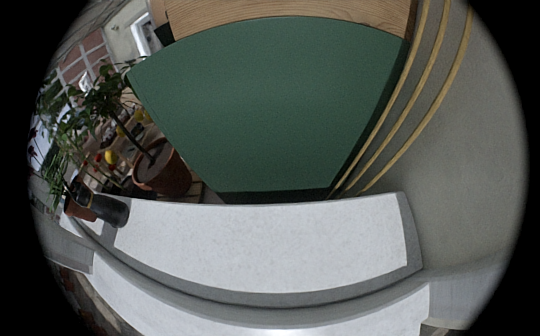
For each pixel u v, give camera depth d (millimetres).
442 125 121
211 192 943
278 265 173
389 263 151
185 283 151
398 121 183
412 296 78
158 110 237
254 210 223
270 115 278
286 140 338
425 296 70
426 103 144
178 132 297
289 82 221
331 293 142
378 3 88
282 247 188
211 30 137
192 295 147
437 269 93
